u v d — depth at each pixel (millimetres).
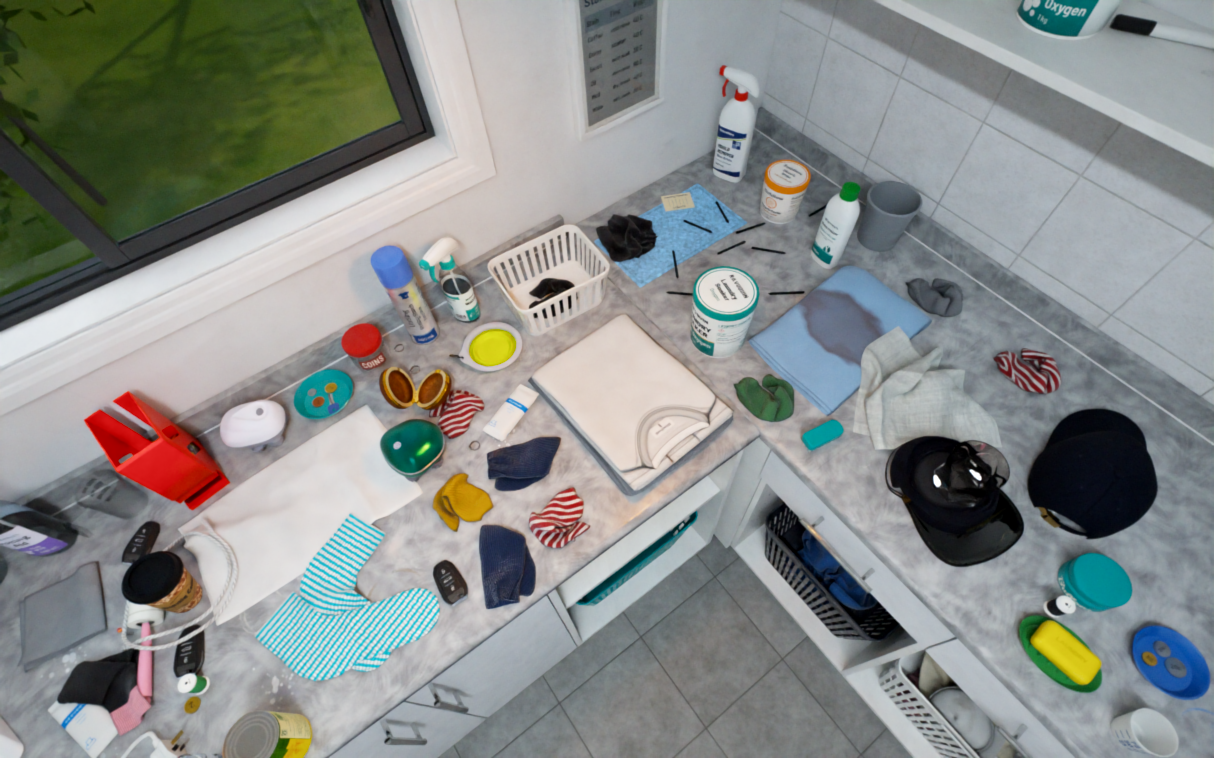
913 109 1244
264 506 1099
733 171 1492
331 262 1124
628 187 1492
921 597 991
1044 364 1165
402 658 957
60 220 886
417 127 1126
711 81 1410
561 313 1314
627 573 1508
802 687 1711
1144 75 776
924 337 1248
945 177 1267
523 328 1300
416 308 1191
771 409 1145
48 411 992
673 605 1842
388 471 1129
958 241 1308
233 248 1013
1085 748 860
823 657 1750
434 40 944
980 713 1383
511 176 1243
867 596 1605
